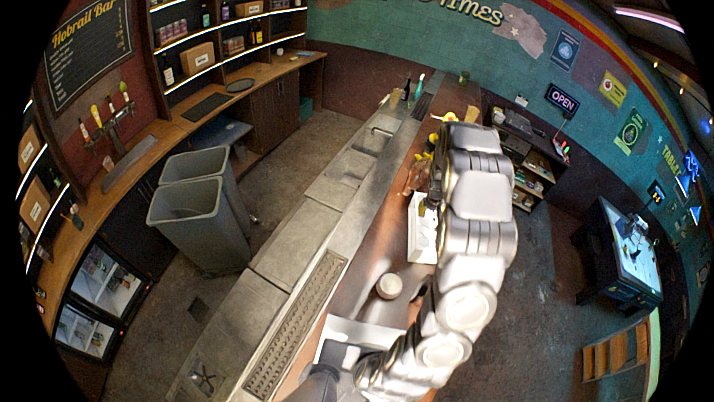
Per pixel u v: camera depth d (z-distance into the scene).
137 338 0.832
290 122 2.562
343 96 3.033
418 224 0.719
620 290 1.071
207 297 1.348
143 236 1.060
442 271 0.173
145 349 0.810
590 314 1.471
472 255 0.160
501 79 2.017
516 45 1.678
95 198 0.695
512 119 1.971
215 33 1.324
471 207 0.168
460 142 0.201
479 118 1.478
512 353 1.313
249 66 2.081
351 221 0.830
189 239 1.006
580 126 1.798
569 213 2.566
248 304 0.764
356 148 1.647
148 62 0.919
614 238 1.287
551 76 1.677
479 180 0.174
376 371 0.223
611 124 1.496
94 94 0.578
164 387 0.667
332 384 0.226
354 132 2.970
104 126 0.699
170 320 1.099
